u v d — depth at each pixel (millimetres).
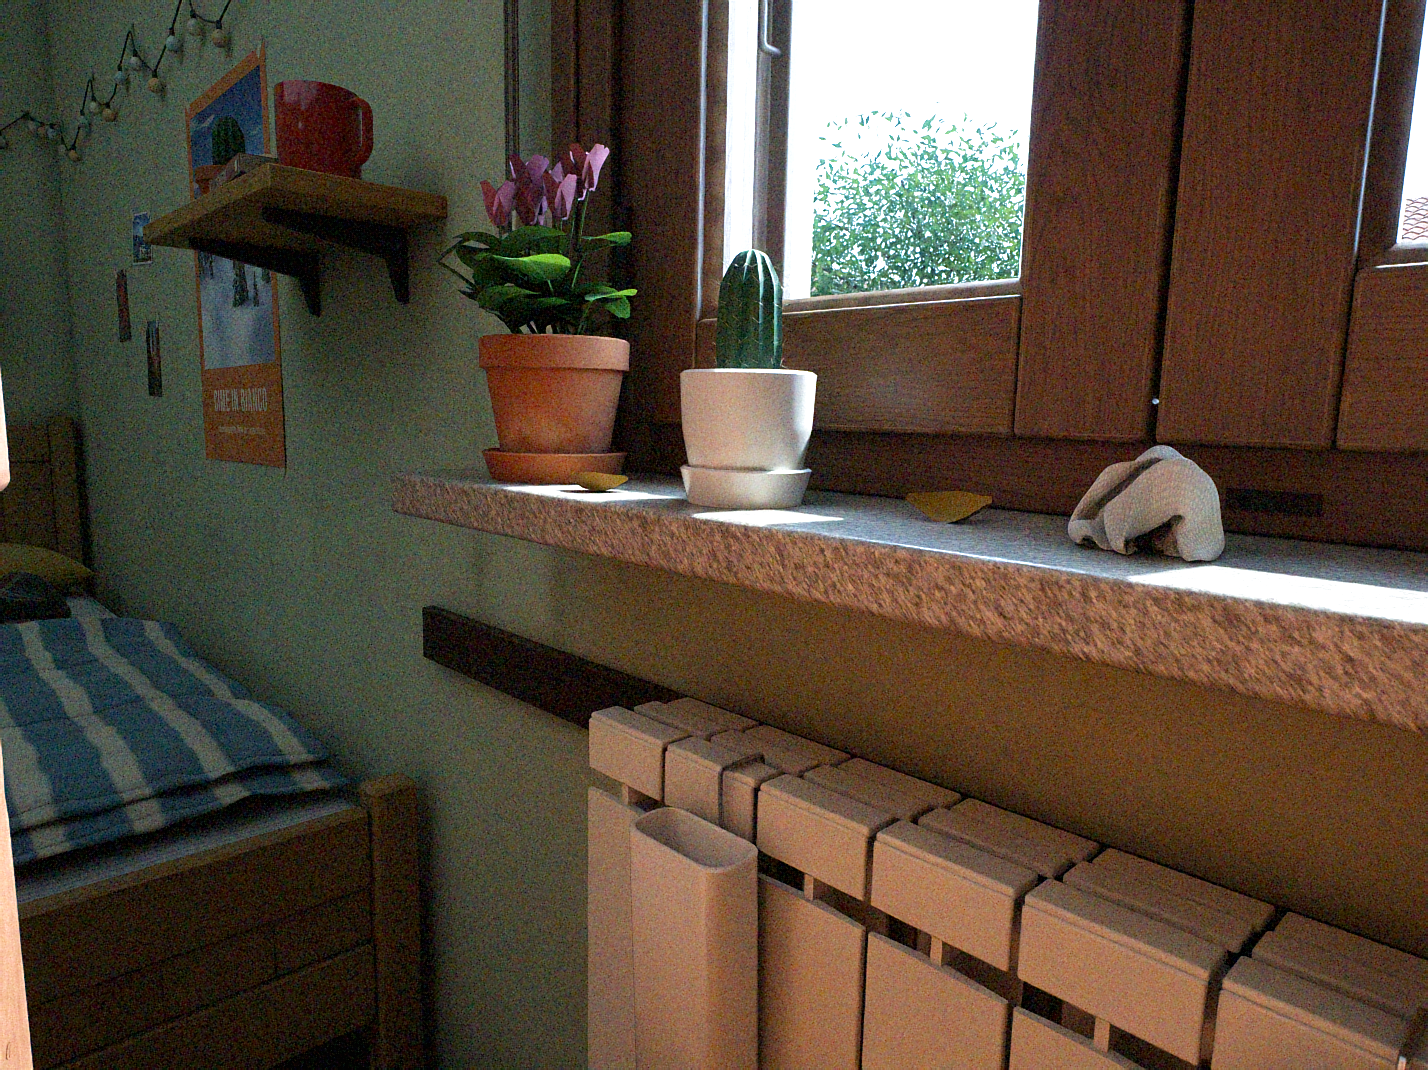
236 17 1355
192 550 1770
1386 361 379
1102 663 326
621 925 623
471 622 976
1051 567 338
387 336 1086
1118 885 420
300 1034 1027
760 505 509
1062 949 390
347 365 1175
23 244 2341
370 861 1063
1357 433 389
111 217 2009
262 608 1499
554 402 633
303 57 1192
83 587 2469
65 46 2193
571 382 632
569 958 912
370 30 1050
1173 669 307
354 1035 1347
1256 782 446
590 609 835
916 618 380
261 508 1461
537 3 815
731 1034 499
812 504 538
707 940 489
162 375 1818
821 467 626
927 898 438
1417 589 305
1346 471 409
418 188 1001
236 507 1552
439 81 949
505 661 921
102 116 1990
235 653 1626
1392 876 409
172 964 930
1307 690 279
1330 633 274
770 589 439
